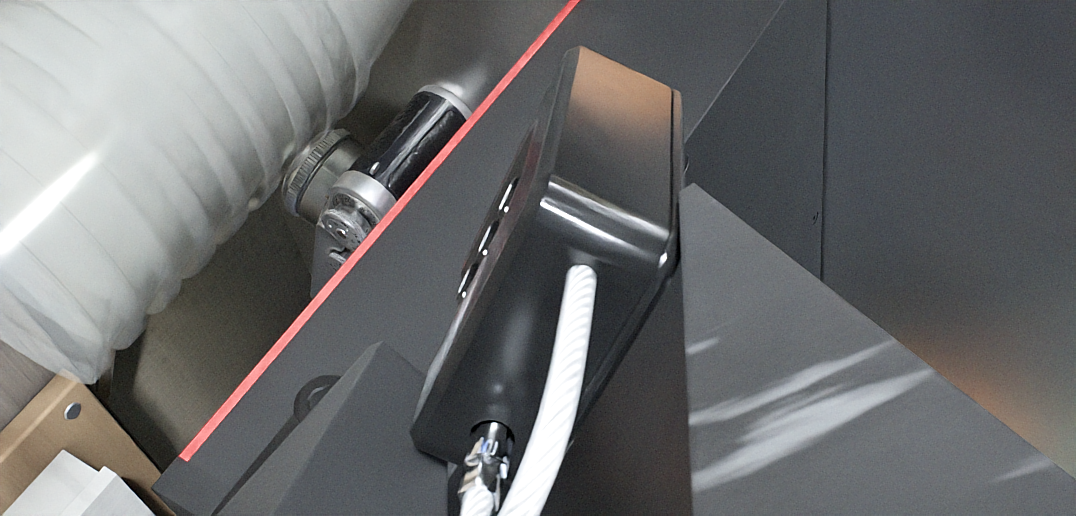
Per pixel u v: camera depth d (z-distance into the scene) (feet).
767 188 1.128
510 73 0.996
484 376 0.301
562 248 0.279
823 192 1.321
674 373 1.067
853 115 1.201
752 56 0.971
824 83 1.178
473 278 0.335
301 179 1.696
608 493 1.018
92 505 1.571
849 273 1.409
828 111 1.218
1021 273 1.240
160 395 2.618
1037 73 1.033
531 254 0.280
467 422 0.310
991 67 1.057
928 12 1.049
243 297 2.726
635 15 1.018
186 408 2.728
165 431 2.697
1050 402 1.380
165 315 2.530
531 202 0.278
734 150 1.009
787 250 1.265
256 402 0.810
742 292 0.229
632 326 0.288
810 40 1.092
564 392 0.239
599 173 0.291
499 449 0.300
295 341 0.840
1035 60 1.024
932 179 1.208
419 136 1.556
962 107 1.111
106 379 2.189
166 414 2.668
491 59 1.489
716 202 0.276
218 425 0.802
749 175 1.067
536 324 0.291
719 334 0.221
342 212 1.509
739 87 0.968
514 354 0.296
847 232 1.352
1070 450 1.430
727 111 0.962
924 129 1.161
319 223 1.589
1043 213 1.157
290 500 0.285
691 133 0.910
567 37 1.015
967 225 1.230
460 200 0.905
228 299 2.682
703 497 0.180
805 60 1.099
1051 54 1.010
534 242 0.279
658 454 1.105
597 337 0.291
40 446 1.596
